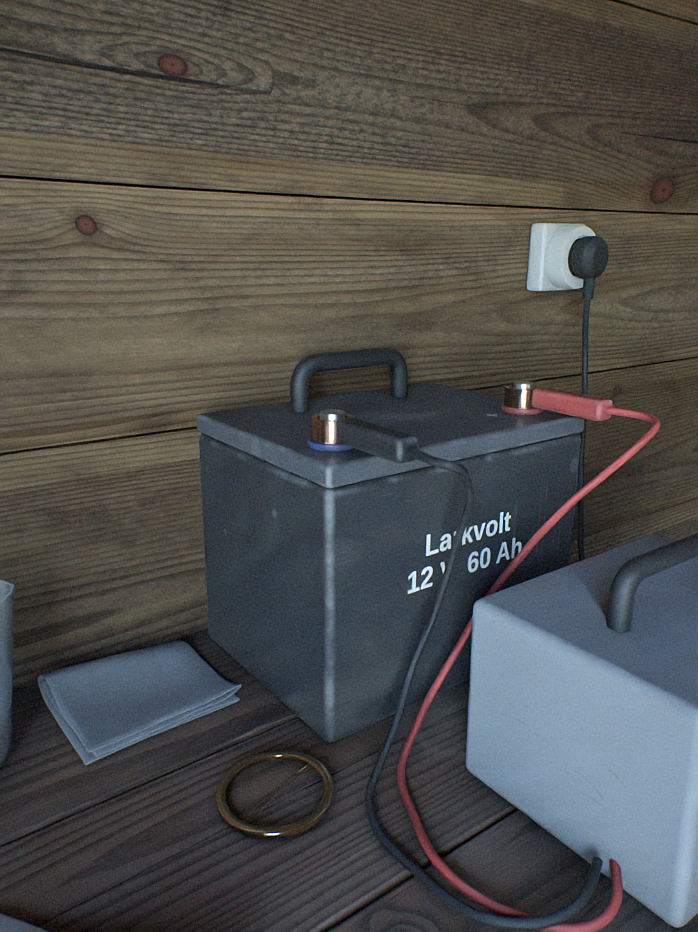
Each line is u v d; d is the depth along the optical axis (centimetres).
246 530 54.6
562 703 39.8
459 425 55.0
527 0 72.0
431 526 51.2
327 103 61.8
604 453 96.5
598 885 39.9
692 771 34.4
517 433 54.4
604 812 38.8
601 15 78.5
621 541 104.4
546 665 40.2
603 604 43.6
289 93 59.6
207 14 54.5
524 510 56.9
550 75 75.8
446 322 75.0
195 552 63.8
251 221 60.0
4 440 53.0
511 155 75.2
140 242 55.1
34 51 48.6
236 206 59.3
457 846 42.7
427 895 39.1
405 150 67.4
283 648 53.0
